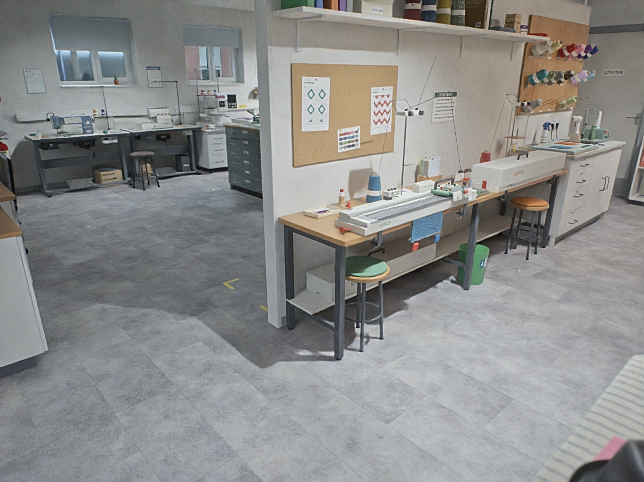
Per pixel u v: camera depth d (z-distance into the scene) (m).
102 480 1.801
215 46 7.635
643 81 5.602
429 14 2.844
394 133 3.142
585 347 2.686
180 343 2.724
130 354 2.616
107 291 3.381
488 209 4.389
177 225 4.874
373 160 3.087
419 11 2.780
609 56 5.805
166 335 2.808
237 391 2.310
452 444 1.978
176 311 3.095
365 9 2.421
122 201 5.805
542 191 4.210
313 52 2.519
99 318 3.004
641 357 1.091
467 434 2.033
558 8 4.283
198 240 4.430
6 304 2.328
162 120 6.894
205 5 7.268
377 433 2.039
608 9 5.632
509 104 4.133
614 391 0.972
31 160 6.248
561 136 5.108
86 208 5.497
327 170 2.824
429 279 3.583
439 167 3.401
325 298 2.789
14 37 5.776
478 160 4.022
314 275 2.824
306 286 2.968
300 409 2.186
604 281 3.549
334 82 2.661
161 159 7.469
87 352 2.635
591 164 4.317
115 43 6.616
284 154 2.568
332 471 1.843
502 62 3.866
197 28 7.356
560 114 4.936
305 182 2.728
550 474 0.770
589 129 4.839
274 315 2.884
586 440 0.840
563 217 4.183
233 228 4.779
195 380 2.393
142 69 6.907
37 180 6.358
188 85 7.433
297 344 2.715
